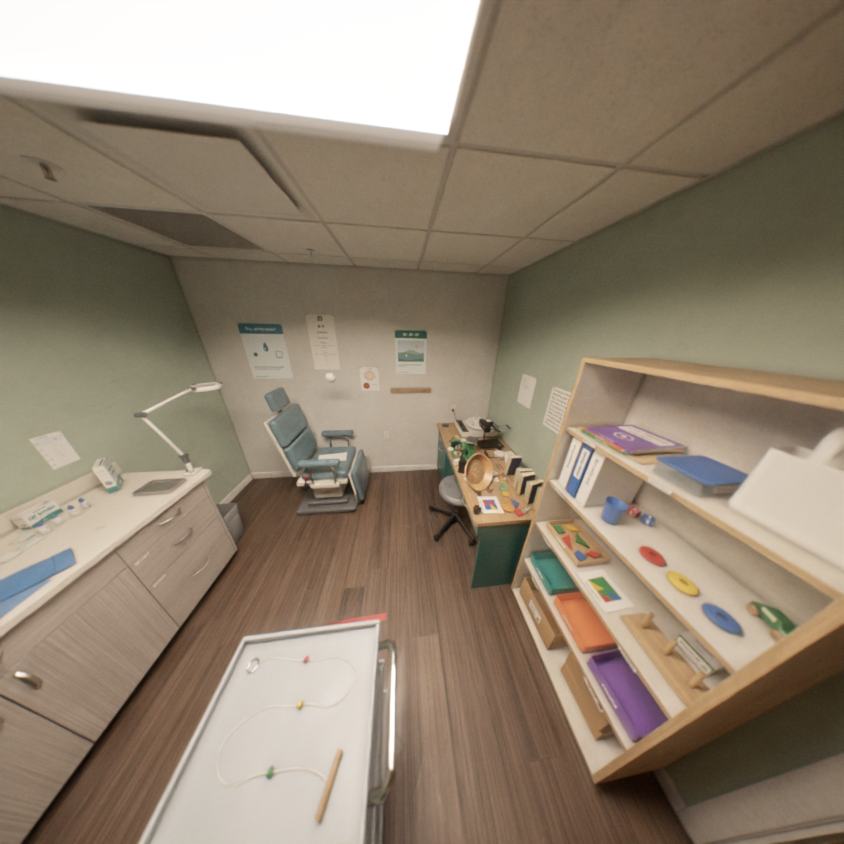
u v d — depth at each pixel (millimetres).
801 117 535
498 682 1180
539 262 1662
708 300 755
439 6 368
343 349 2215
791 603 597
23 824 756
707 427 755
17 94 530
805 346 576
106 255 1393
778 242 614
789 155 594
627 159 678
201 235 1365
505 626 1405
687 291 810
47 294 1156
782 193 606
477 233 1235
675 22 378
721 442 722
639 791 908
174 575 1266
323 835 467
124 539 1025
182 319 1870
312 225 1174
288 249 1554
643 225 951
